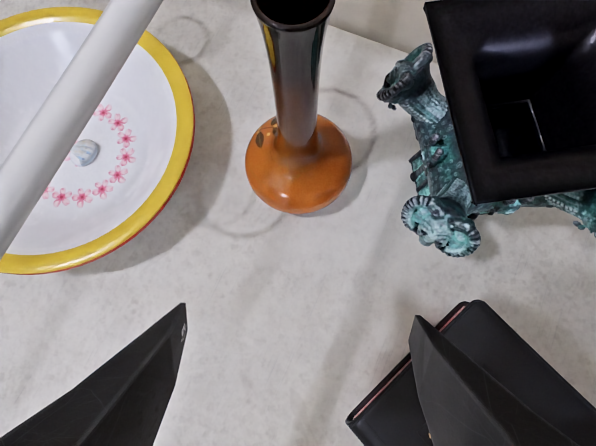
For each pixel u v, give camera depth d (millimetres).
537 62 220
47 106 86
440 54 196
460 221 222
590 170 183
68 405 75
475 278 317
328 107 357
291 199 294
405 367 279
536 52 214
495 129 300
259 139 303
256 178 299
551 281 315
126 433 83
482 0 204
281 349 308
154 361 91
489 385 87
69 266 278
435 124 262
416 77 245
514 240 324
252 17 382
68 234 306
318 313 314
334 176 295
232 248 328
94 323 316
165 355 97
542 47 213
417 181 333
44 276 326
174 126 307
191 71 370
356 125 352
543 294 313
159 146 324
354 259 323
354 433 276
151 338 96
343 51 371
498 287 315
